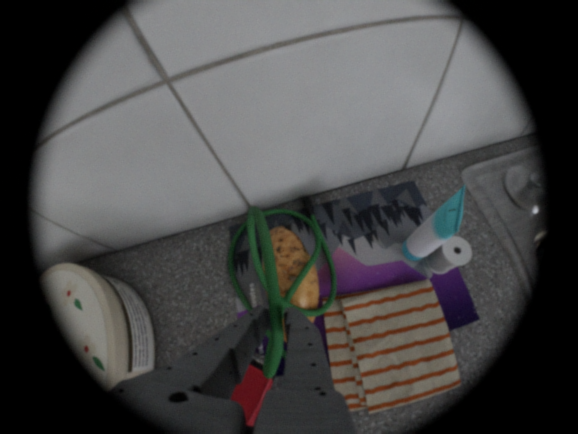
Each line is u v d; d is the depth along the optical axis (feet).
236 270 0.842
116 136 0.490
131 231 0.859
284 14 0.366
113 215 0.741
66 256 0.902
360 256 0.798
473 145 0.898
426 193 0.869
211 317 0.779
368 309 0.701
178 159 0.605
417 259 0.741
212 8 0.331
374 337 0.665
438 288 0.709
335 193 0.929
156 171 0.621
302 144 0.670
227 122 0.542
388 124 0.678
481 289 0.683
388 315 0.687
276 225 0.900
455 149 0.894
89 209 0.680
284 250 0.696
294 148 0.677
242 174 0.725
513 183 0.794
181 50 0.377
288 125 0.595
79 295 0.656
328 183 0.897
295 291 0.612
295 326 0.289
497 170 0.855
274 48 0.422
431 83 0.568
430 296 0.671
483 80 0.584
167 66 0.394
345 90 0.539
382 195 0.891
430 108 0.660
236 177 0.731
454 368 0.579
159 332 0.777
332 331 0.698
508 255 0.707
